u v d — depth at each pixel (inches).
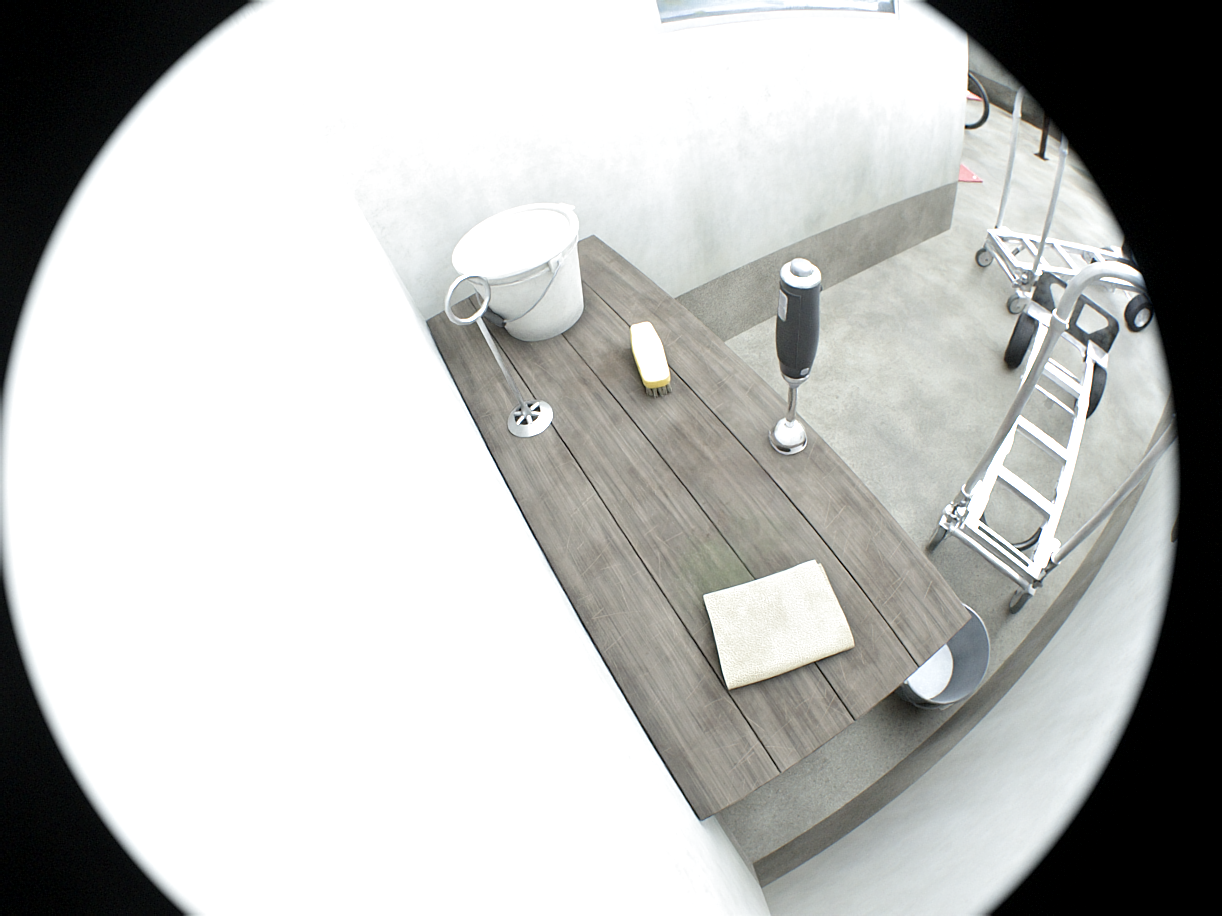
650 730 27.93
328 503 6.09
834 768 48.33
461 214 48.96
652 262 65.11
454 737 5.63
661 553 33.53
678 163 54.85
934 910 12.47
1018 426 52.23
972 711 40.68
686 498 35.11
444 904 3.07
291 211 11.68
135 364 3.01
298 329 8.19
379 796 3.47
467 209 48.83
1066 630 33.32
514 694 9.21
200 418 3.86
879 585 28.75
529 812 6.08
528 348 46.27
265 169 10.31
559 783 8.12
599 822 8.60
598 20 36.97
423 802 4.01
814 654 26.73
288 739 2.91
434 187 45.24
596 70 41.79
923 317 77.15
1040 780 15.52
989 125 117.76
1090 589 35.33
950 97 58.30
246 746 2.45
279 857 2.03
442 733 5.40
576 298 44.77
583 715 14.32
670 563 33.04
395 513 8.74
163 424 3.21
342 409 8.73
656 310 45.17
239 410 4.74
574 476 38.08
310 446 6.40
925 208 79.57
